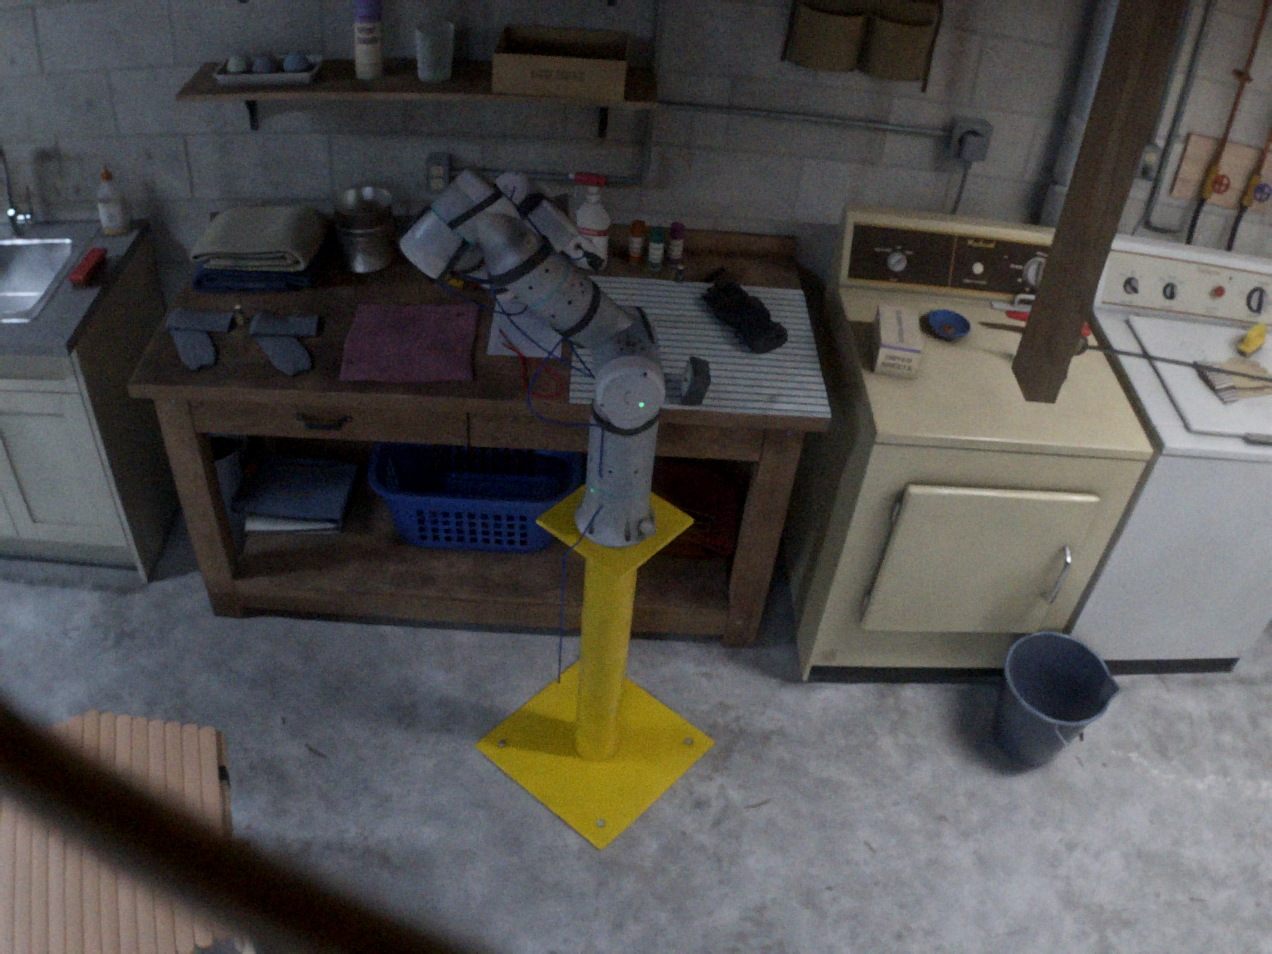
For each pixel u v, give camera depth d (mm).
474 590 2890
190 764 2109
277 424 2471
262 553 2926
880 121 2651
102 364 2608
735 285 2705
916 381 2445
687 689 2894
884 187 2780
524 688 2859
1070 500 2394
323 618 2978
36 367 2480
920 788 2690
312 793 2561
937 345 2561
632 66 2564
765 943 2351
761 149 2715
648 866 2491
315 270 2674
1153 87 871
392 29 2486
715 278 2804
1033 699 2875
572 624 2942
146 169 2717
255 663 2840
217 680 2784
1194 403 2449
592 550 2120
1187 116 2580
